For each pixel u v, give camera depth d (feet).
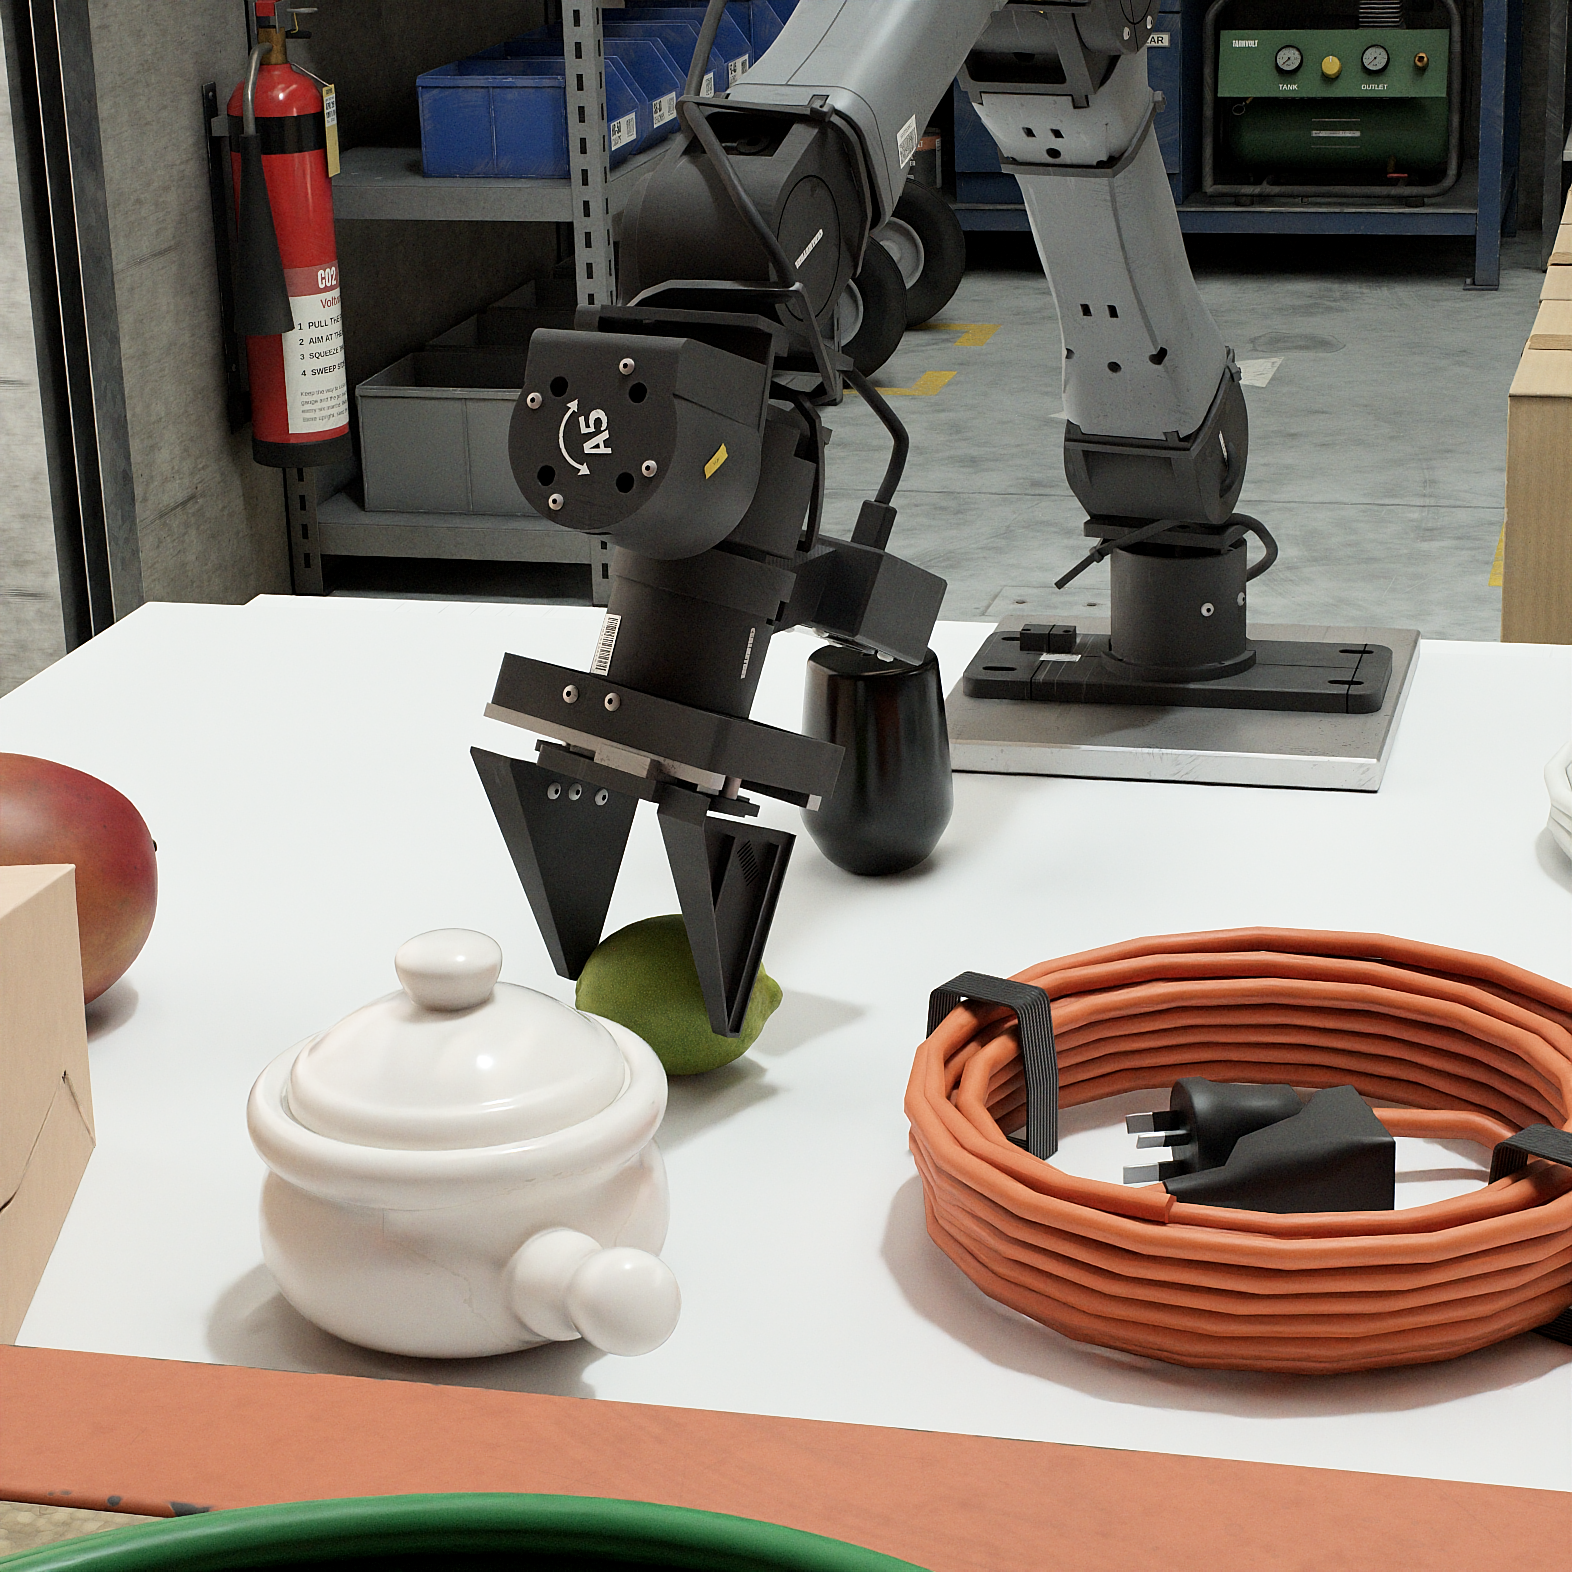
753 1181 3.845
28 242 12.625
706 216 3.864
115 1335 3.554
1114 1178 3.822
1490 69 20.216
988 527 15.870
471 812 5.036
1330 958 3.960
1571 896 4.578
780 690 5.539
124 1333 3.557
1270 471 16.673
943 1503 1.866
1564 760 4.758
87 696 5.631
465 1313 3.388
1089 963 3.961
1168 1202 3.370
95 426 12.736
